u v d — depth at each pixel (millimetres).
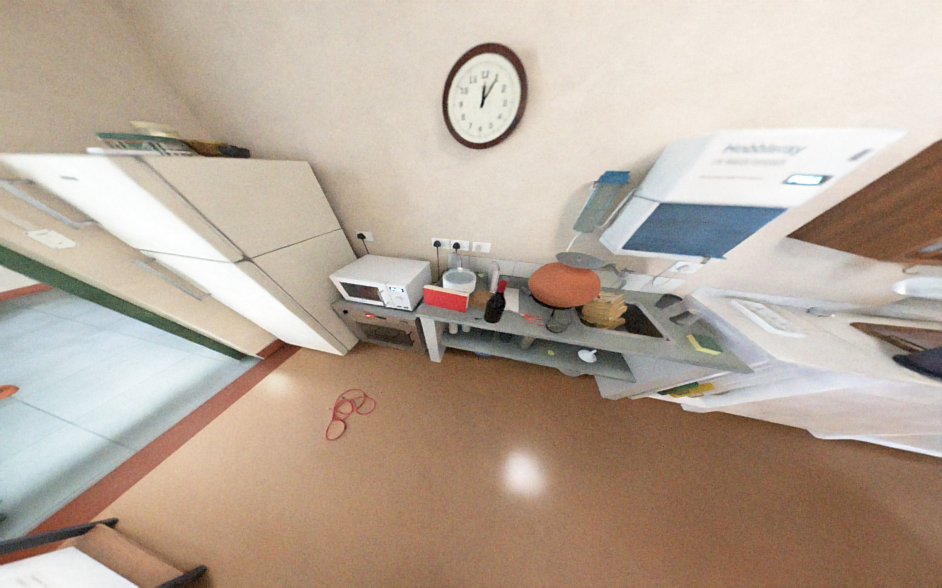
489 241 1079
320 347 1424
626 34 502
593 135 660
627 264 998
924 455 1044
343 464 964
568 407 1218
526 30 531
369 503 855
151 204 555
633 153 672
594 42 522
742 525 823
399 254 1321
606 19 493
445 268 1325
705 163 514
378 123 773
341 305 1147
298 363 1447
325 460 976
